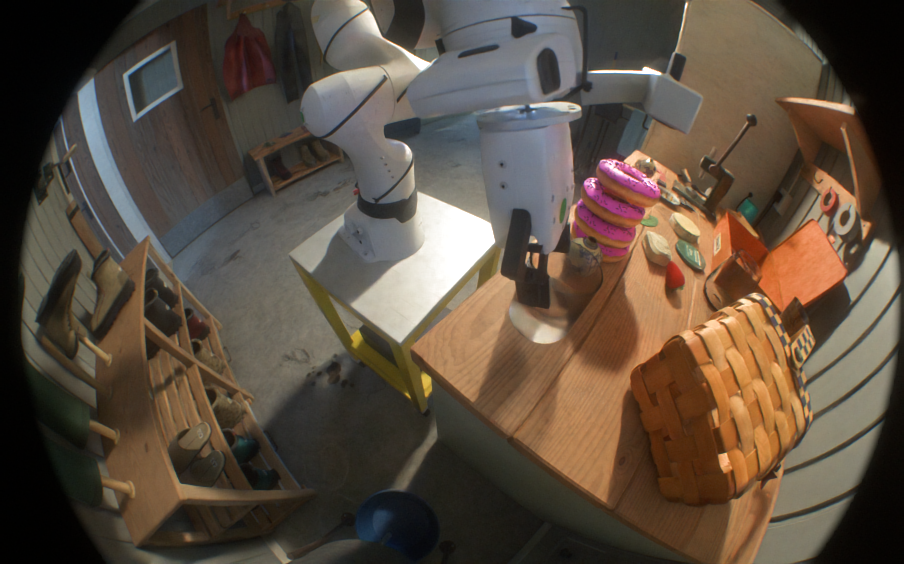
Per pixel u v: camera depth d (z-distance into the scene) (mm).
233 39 773
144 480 182
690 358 172
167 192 1137
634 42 1361
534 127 135
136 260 513
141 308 413
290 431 936
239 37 813
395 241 547
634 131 1513
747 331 163
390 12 111
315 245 595
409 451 955
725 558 107
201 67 748
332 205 1823
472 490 878
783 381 121
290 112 1726
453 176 2115
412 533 755
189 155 1151
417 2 96
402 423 1020
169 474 222
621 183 293
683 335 186
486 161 159
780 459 95
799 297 233
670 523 172
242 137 1524
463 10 85
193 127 1039
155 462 221
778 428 102
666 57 1262
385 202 470
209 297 1282
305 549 386
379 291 527
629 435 243
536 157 142
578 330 321
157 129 764
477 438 421
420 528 771
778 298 300
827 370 126
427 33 133
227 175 1559
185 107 869
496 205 179
